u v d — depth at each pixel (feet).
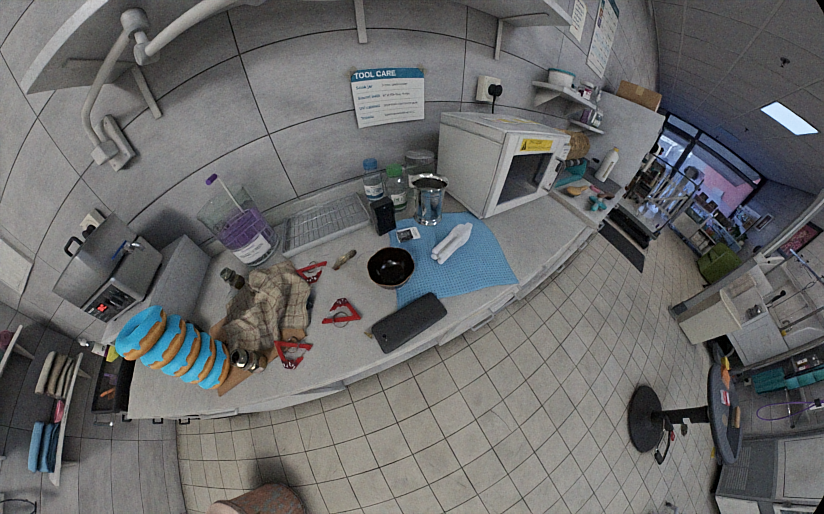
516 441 1.925
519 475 1.479
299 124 1.090
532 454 1.683
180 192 0.846
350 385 2.868
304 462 1.814
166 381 0.525
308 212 1.606
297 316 0.934
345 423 2.393
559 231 1.309
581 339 2.890
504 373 2.805
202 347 0.571
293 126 1.078
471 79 1.294
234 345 0.746
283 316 0.932
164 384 0.504
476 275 1.074
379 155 1.614
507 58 1.160
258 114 0.876
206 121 0.679
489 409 2.414
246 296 1.030
